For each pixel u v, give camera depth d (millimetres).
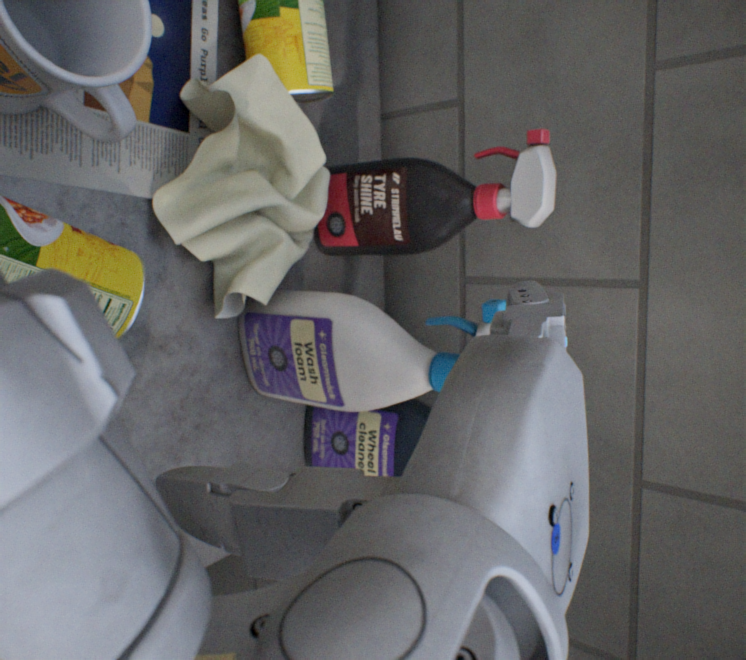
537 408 160
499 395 165
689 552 588
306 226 562
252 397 597
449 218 553
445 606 109
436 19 691
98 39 381
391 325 502
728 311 544
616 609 639
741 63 517
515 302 244
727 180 533
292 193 556
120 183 477
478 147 677
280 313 539
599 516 639
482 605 114
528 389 165
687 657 600
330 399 525
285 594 124
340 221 618
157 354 512
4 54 326
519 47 635
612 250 600
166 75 503
